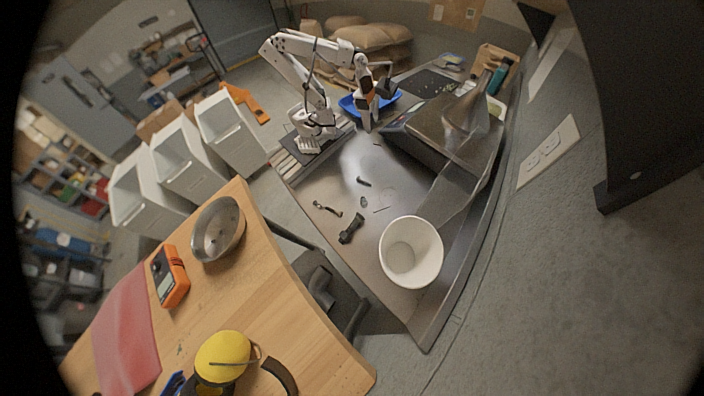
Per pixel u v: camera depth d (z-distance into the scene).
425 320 0.174
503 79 0.621
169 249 0.215
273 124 1.894
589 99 0.112
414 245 0.274
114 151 1.290
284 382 0.138
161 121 1.160
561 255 0.080
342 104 0.534
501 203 0.240
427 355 0.141
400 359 0.179
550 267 0.084
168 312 0.166
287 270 0.261
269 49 0.177
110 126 1.125
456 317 0.153
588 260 0.058
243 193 0.340
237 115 1.386
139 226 0.581
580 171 0.097
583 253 0.063
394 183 0.374
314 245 0.890
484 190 0.313
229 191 0.341
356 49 0.235
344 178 0.378
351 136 0.456
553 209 0.113
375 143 0.448
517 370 0.055
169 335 0.144
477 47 1.679
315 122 0.312
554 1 0.268
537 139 0.220
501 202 0.242
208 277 0.225
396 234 0.257
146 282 0.180
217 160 1.198
